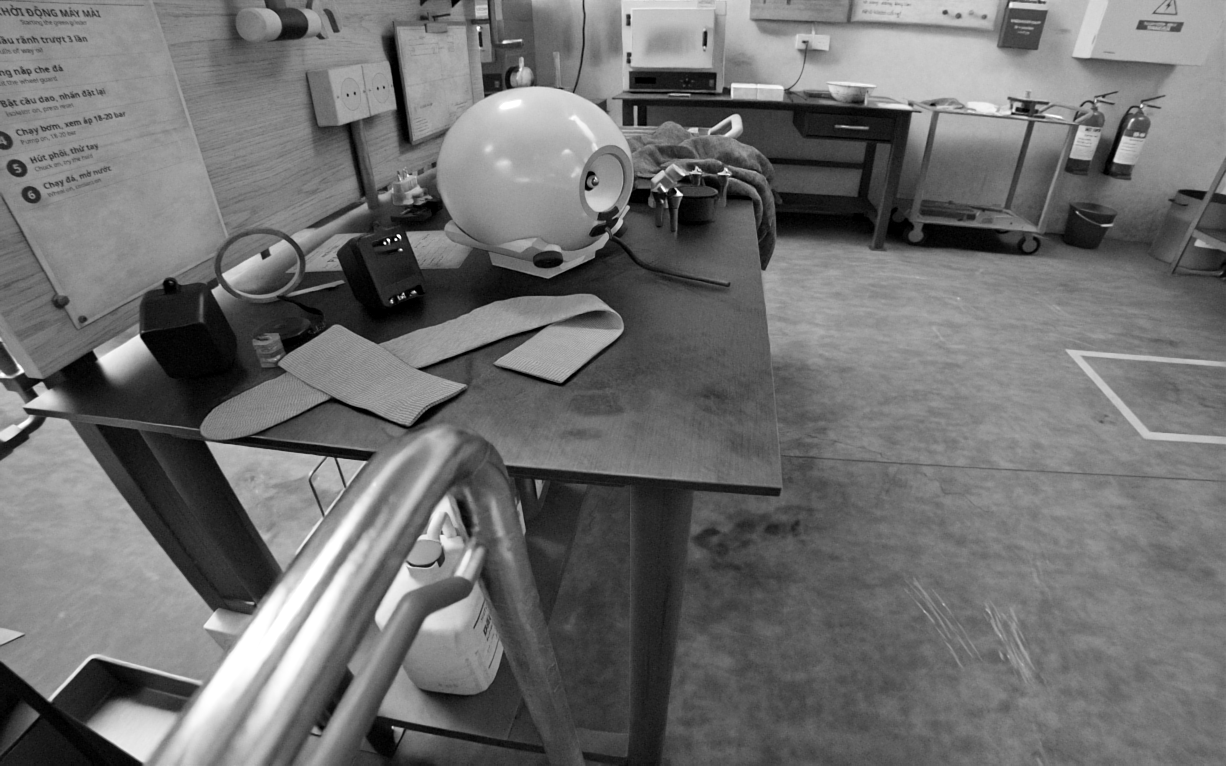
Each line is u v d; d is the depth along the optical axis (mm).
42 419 508
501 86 2891
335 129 819
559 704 370
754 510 1455
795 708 1004
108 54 462
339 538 153
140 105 503
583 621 1186
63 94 431
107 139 476
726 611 1200
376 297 573
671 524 463
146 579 1243
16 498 1464
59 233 447
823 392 1901
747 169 1025
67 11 422
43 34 408
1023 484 1494
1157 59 2610
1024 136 3056
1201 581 1177
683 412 435
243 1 602
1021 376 1967
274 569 659
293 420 430
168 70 525
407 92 957
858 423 1754
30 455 1632
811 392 1902
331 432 417
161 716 962
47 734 545
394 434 415
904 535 1363
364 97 816
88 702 957
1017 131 3113
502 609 292
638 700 667
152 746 913
